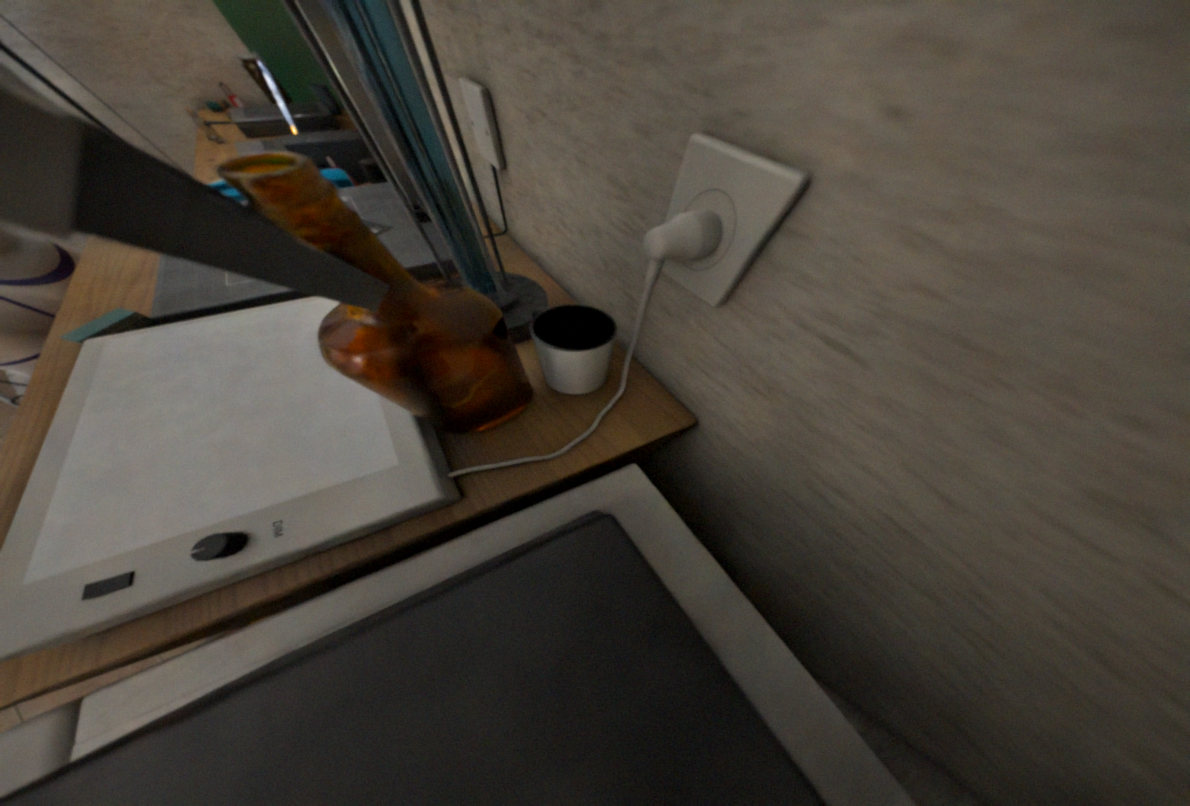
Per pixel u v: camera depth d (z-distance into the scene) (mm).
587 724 101
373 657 109
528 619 117
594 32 162
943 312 108
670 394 316
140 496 205
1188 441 82
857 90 96
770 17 103
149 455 222
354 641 112
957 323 107
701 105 137
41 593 174
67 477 211
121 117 1078
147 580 179
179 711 128
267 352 281
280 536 194
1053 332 90
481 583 123
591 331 285
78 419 237
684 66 134
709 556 255
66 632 165
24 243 456
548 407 302
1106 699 134
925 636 206
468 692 105
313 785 92
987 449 119
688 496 467
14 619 167
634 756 97
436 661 109
